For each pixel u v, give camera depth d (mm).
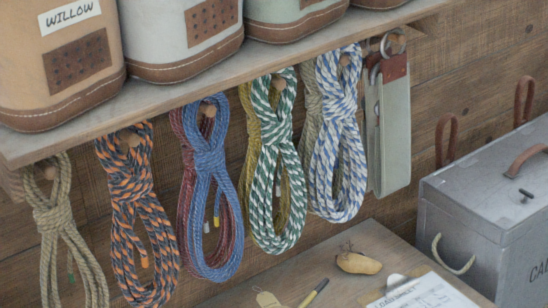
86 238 1726
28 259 1656
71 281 1587
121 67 1331
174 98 1349
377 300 1995
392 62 1806
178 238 1705
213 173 1627
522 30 2362
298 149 1866
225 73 1413
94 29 1253
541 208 1997
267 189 1725
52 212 1442
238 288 2058
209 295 2030
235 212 1700
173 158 1777
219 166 1609
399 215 2373
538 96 2567
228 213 1774
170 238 1645
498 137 2522
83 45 1239
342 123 1759
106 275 1804
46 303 1523
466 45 2229
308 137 1814
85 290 1608
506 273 2024
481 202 2025
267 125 1653
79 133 1265
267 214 1750
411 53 2104
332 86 1702
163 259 1654
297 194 1787
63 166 1428
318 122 1812
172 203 1832
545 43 2465
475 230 2017
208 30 1361
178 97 1352
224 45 1410
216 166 1606
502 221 1953
